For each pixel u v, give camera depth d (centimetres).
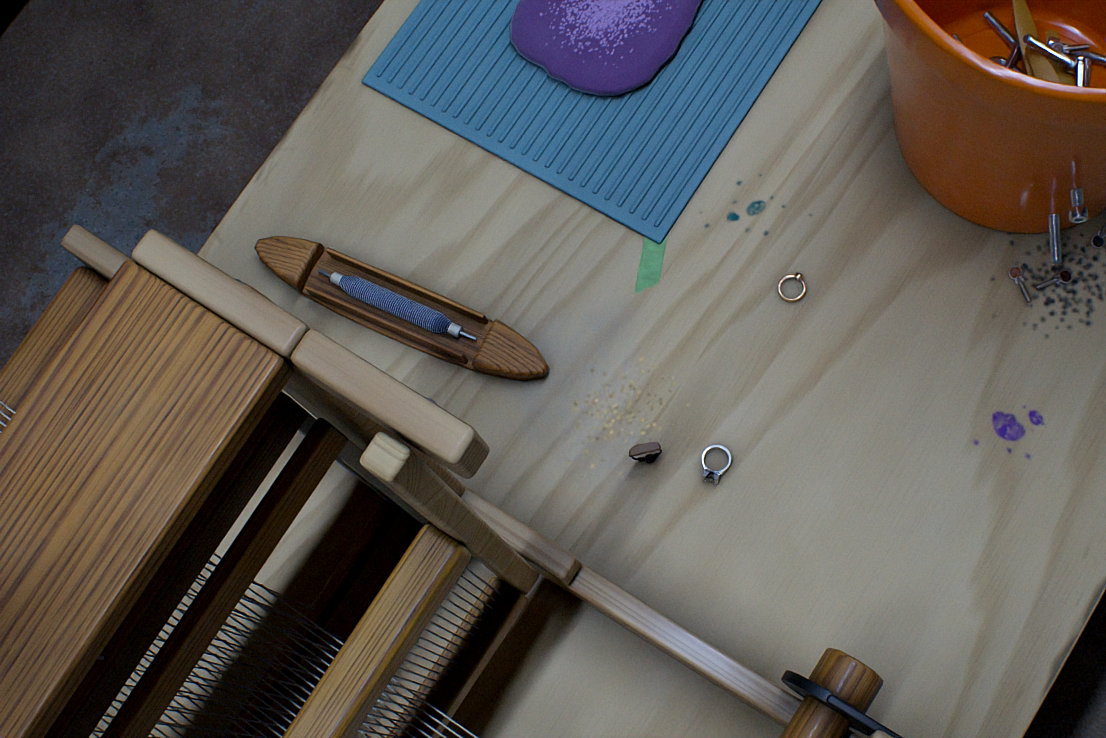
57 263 196.1
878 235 101.2
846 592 93.9
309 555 99.8
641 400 99.9
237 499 74.5
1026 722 89.7
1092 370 96.1
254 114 198.8
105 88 203.9
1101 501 93.3
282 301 106.1
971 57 74.3
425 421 58.1
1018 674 90.7
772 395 98.7
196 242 193.9
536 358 100.2
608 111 106.7
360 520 100.1
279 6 203.9
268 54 201.6
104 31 207.1
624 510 97.7
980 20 105.0
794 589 94.5
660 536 96.8
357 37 112.3
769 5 107.5
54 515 59.1
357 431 75.1
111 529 58.6
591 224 104.5
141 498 58.8
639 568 96.3
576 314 102.5
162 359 60.6
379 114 109.8
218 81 201.4
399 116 109.5
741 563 95.5
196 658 73.1
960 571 93.3
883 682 91.8
